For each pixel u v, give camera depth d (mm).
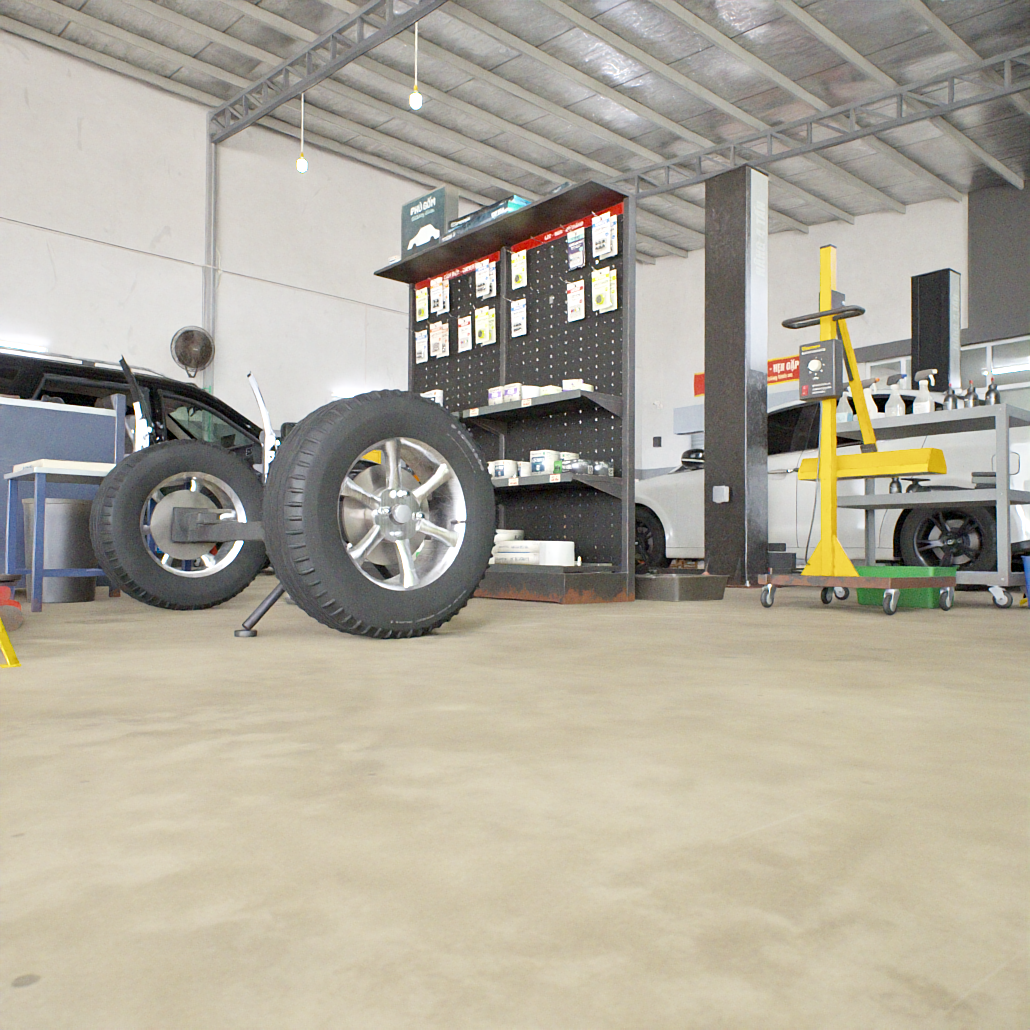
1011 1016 413
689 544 7112
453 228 4625
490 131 12532
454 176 14407
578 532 4166
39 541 3035
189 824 682
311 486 1970
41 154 10939
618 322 4019
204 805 732
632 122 11925
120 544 2958
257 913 516
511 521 4533
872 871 594
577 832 665
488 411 4240
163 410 7630
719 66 10297
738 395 5778
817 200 14282
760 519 5816
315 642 2044
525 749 943
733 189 5868
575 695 1304
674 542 7217
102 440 3995
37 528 3032
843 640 2206
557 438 4296
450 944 476
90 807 728
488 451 4692
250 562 3260
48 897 542
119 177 11537
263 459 7172
